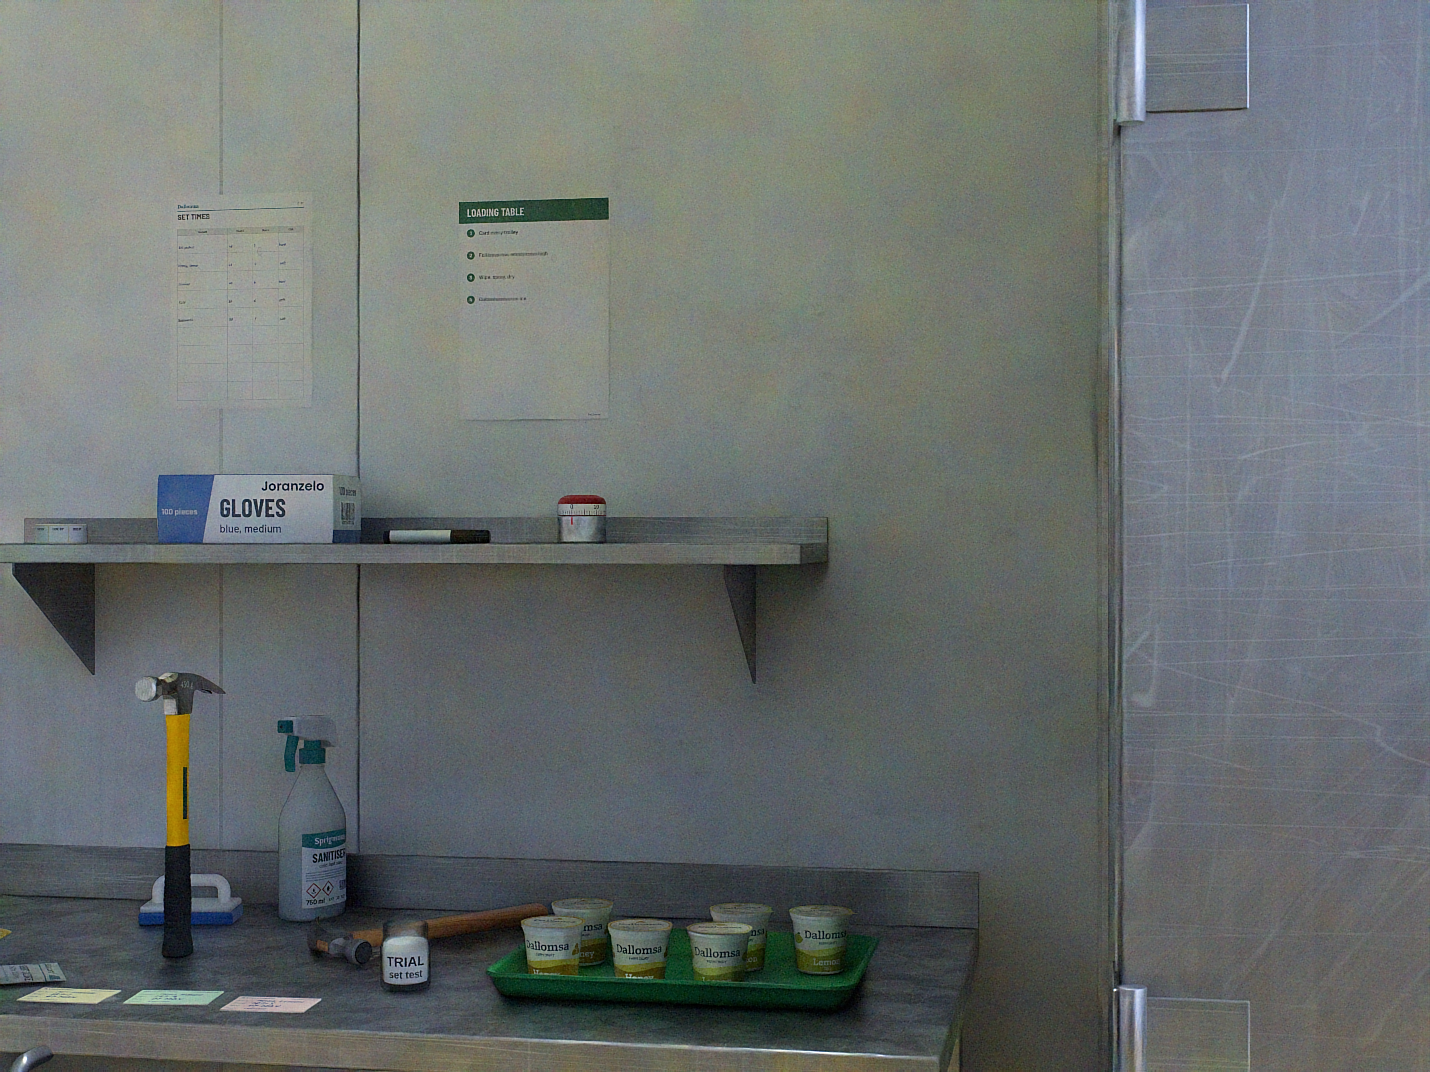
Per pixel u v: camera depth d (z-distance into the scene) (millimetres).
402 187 2786
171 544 2580
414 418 2782
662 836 2717
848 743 2672
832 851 2675
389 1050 2032
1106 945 2611
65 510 2876
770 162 2693
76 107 2874
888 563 2663
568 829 2741
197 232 2837
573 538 2575
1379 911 1538
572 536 2575
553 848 2744
